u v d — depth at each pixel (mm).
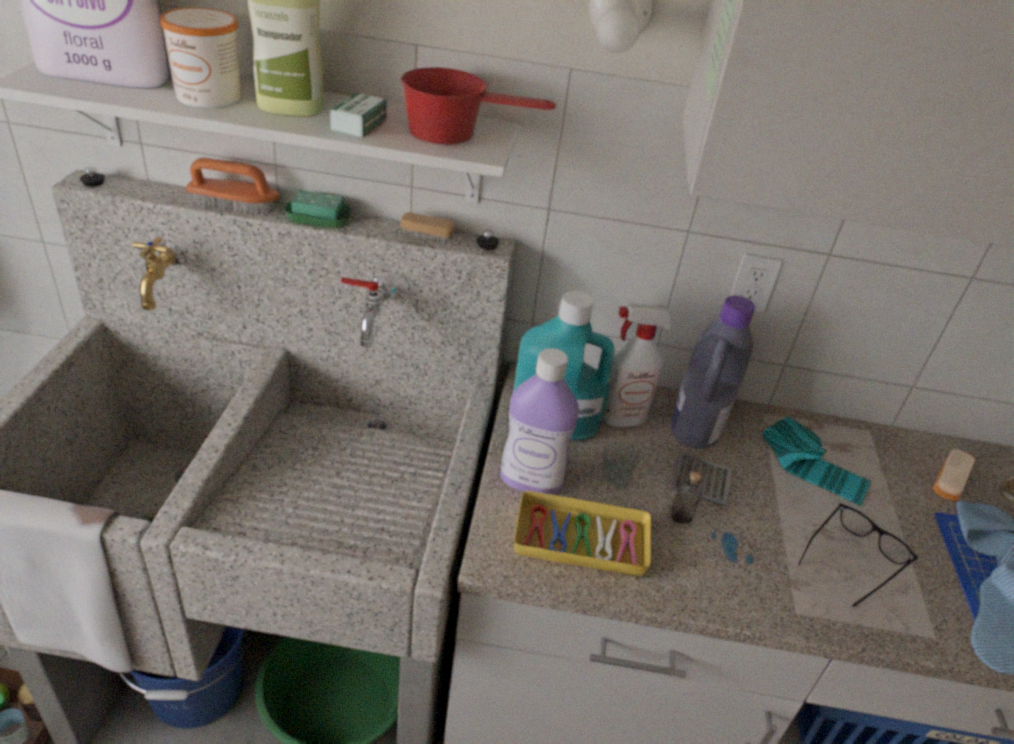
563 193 1422
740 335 1409
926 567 1348
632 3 1189
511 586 1225
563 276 1526
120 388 1726
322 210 1428
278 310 1557
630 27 1097
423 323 1530
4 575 1304
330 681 1990
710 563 1303
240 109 1265
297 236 1448
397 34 1290
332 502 1394
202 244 1486
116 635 1354
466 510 1378
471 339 1539
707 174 1056
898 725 1442
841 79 962
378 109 1252
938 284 1434
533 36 1265
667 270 1489
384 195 1470
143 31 1231
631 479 1433
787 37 941
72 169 1522
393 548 1303
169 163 1487
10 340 1816
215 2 1297
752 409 1627
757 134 1015
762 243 1430
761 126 1009
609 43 1111
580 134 1352
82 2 1201
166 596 1295
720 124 1014
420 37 1289
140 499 1697
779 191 1057
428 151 1219
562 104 1325
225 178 1491
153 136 1458
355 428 1620
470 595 1271
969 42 919
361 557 1277
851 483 1480
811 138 1010
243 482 1406
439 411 1663
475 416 1518
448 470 1409
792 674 1287
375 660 2012
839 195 1050
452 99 1189
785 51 951
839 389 1602
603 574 1262
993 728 1244
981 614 1275
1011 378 1534
